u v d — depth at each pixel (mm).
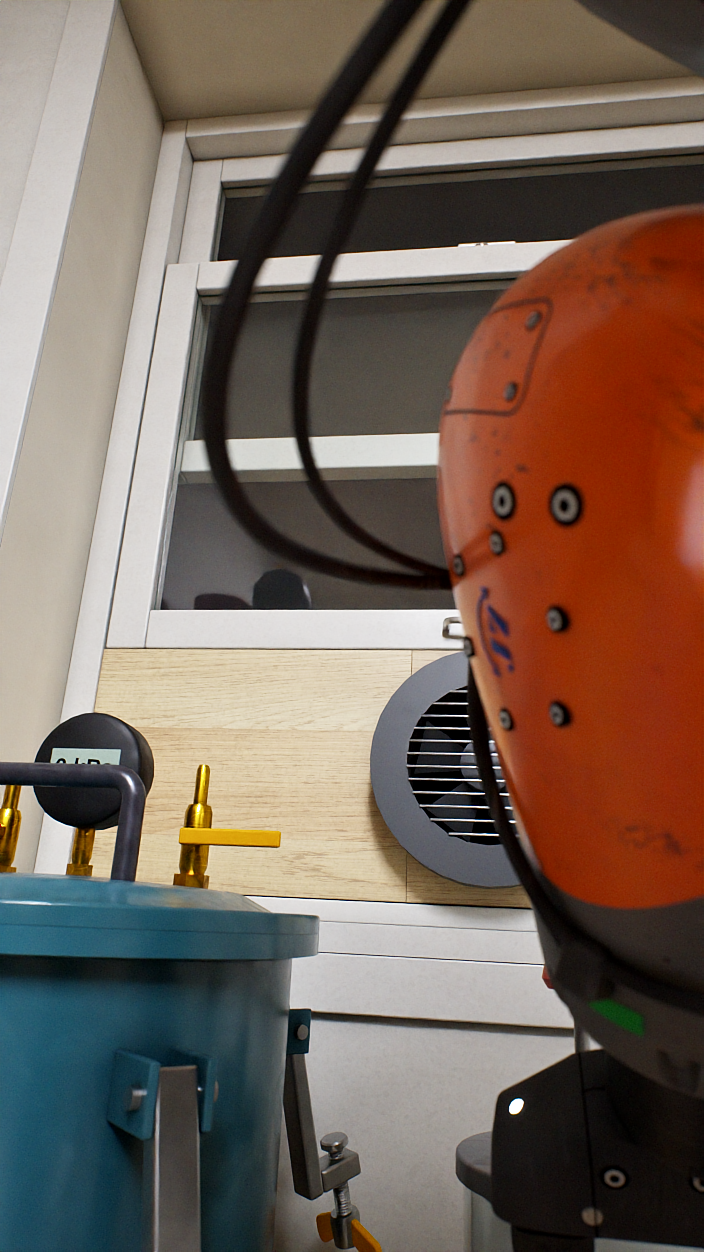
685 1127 216
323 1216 495
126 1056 304
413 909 760
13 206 916
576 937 196
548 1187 239
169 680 875
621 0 172
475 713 230
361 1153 553
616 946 190
